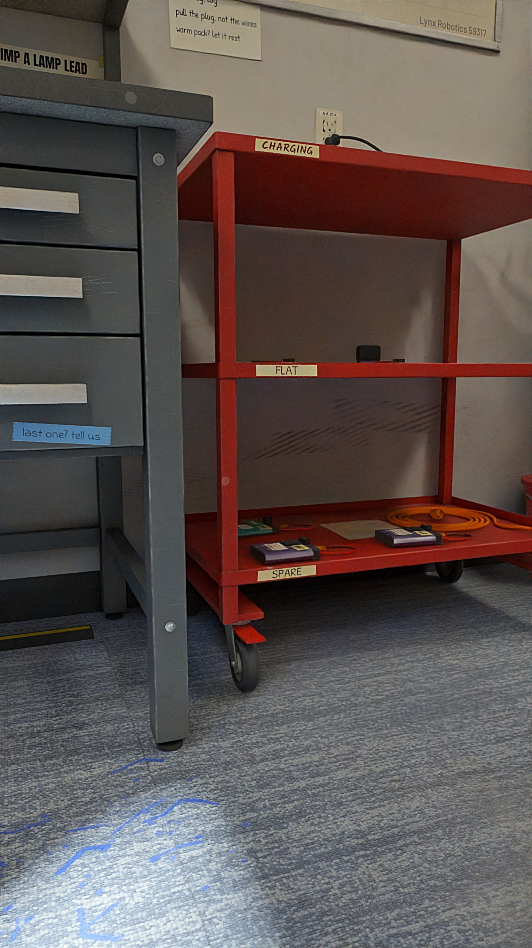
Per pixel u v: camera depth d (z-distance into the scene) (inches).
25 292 32.46
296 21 62.30
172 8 58.36
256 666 45.77
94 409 35.63
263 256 64.26
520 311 75.37
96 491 61.82
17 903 28.47
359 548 55.03
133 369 36.05
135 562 48.89
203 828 33.14
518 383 76.62
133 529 63.50
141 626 59.69
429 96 67.96
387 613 62.78
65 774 37.64
